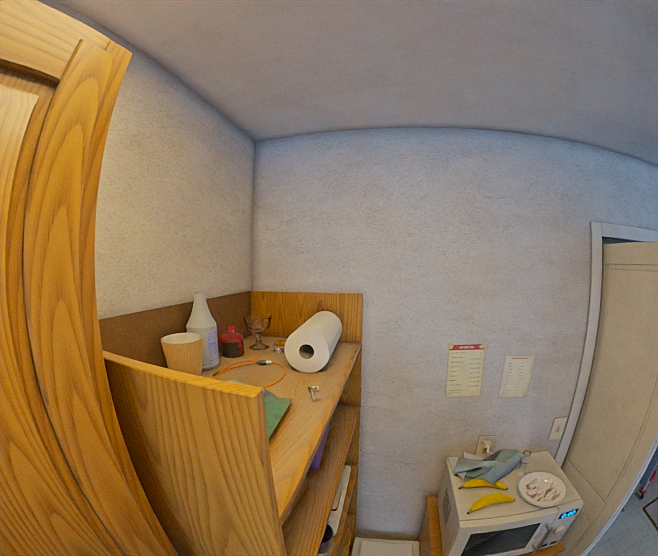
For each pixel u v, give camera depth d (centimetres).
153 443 23.0
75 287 15.5
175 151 61.1
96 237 41.3
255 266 107.8
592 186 79.4
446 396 95.9
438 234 93.7
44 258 12.6
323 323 77.8
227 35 43.6
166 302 62.2
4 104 5.2
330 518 69.8
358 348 90.1
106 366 23.6
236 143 90.1
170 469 22.8
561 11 24.7
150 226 55.9
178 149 62.1
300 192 102.4
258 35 45.4
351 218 99.3
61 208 13.7
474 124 84.5
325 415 47.4
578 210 81.8
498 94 63.5
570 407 85.9
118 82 17.4
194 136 67.5
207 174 76.0
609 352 73.9
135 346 50.0
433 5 35.6
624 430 55.7
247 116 83.0
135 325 50.4
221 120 79.1
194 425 21.3
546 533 50.9
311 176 101.2
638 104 39.3
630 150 67.9
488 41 42.9
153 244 57.3
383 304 99.0
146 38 36.7
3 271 9.0
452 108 76.1
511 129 83.1
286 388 58.6
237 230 95.9
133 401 23.0
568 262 84.2
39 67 6.9
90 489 12.8
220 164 82.1
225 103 73.0
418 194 94.1
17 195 9.7
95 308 19.0
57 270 13.8
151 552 15.9
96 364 18.6
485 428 93.9
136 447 23.8
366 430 103.3
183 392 21.2
